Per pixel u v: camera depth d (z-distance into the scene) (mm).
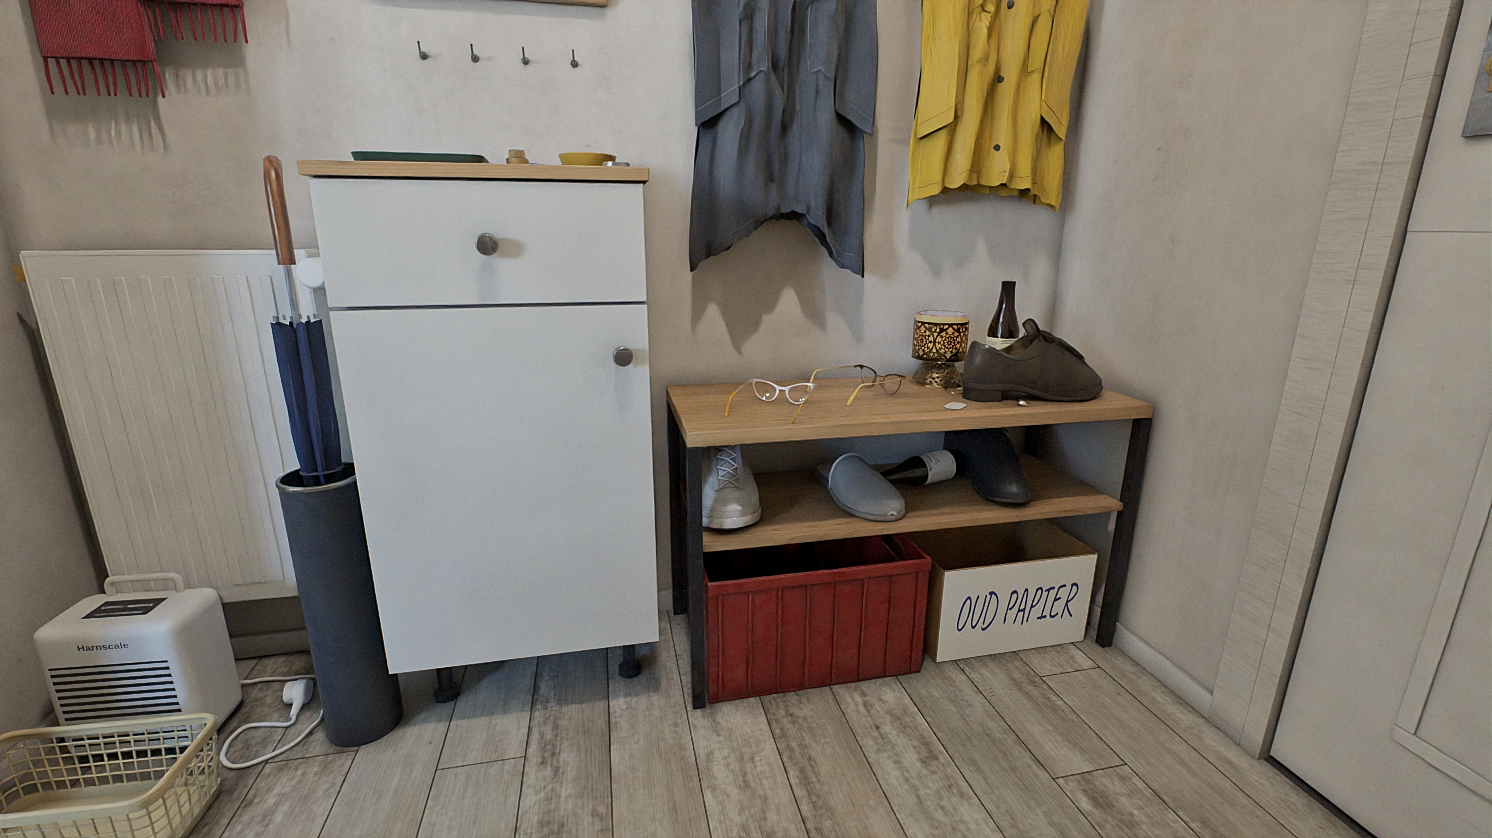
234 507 1111
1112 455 1303
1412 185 796
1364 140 833
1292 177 935
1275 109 953
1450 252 767
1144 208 1194
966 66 1175
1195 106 1080
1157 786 974
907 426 1073
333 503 944
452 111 1102
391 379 902
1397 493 833
